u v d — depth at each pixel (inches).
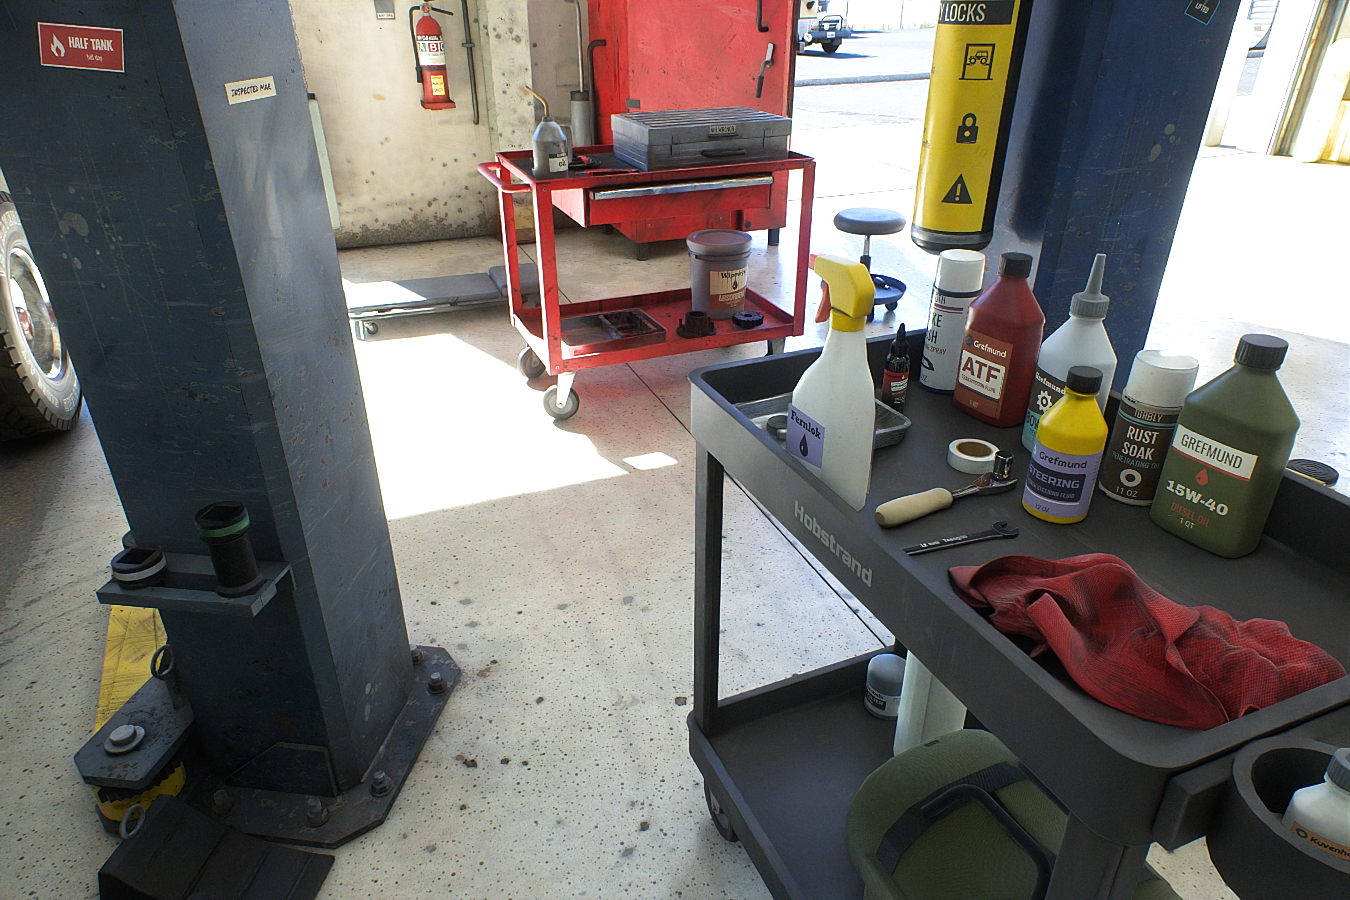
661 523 95.44
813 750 58.36
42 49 41.62
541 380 129.83
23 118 43.35
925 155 69.93
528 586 85.63
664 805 62.95
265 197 48.26
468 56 183.86
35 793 64.68
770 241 194.75
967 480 42.32
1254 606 33.88
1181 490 37.21
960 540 37.43
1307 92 271.91
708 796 61.39
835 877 50.24
